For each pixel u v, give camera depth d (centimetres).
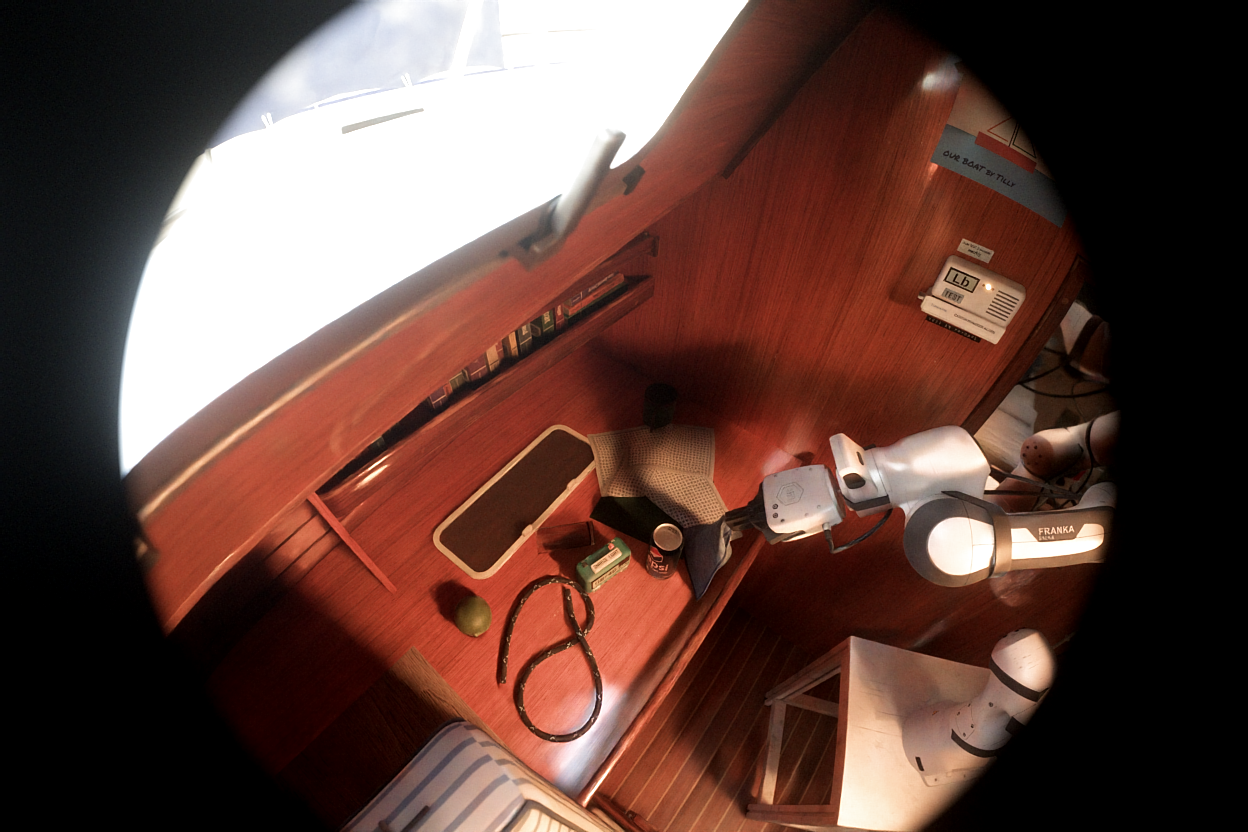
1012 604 86.3
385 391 27.4
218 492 17.9
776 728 125.1
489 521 89.5
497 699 67.7
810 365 88.3
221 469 16.9
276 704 63.3
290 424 19.8
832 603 128.0
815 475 63.0
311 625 73.1
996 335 59.2
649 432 108.0
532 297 39.6
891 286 69.6
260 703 62.9
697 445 105.8
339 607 75.9
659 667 72.3
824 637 141.0
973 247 58.3
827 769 127.5
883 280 69.9
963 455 50.4
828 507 58.9
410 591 79.1
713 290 92.7
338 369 17.5
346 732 62.0
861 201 65.1
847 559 113.4
